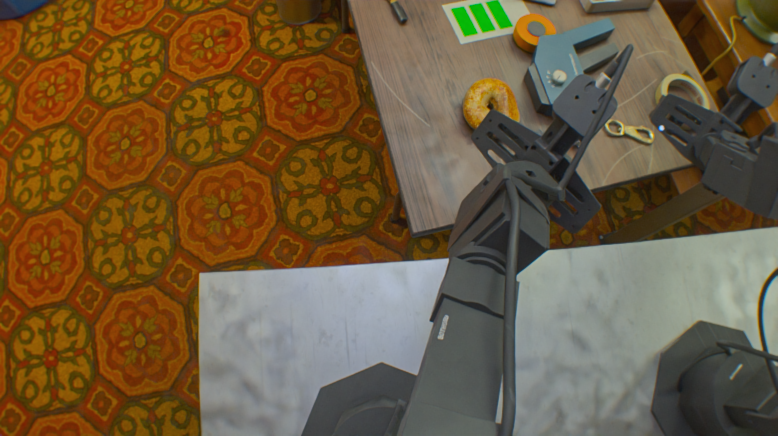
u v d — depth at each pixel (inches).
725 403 18.99
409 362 22.45
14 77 59.55
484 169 25.45
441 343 8.99
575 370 22.53
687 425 21.33
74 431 45.27
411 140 25.82
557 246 54.50
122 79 59.67
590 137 14.22
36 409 45.68
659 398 21.78
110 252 52.09
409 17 28.51
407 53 27.62
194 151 56.55
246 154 56.64
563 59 26.43
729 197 14.83
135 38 61.94
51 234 52.37
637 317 23.45
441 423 7.46
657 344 23.02
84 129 57.09
